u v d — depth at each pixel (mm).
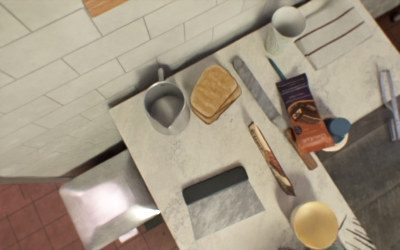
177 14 491
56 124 630
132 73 603
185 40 596
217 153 642
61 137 714
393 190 629
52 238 1441
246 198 621
